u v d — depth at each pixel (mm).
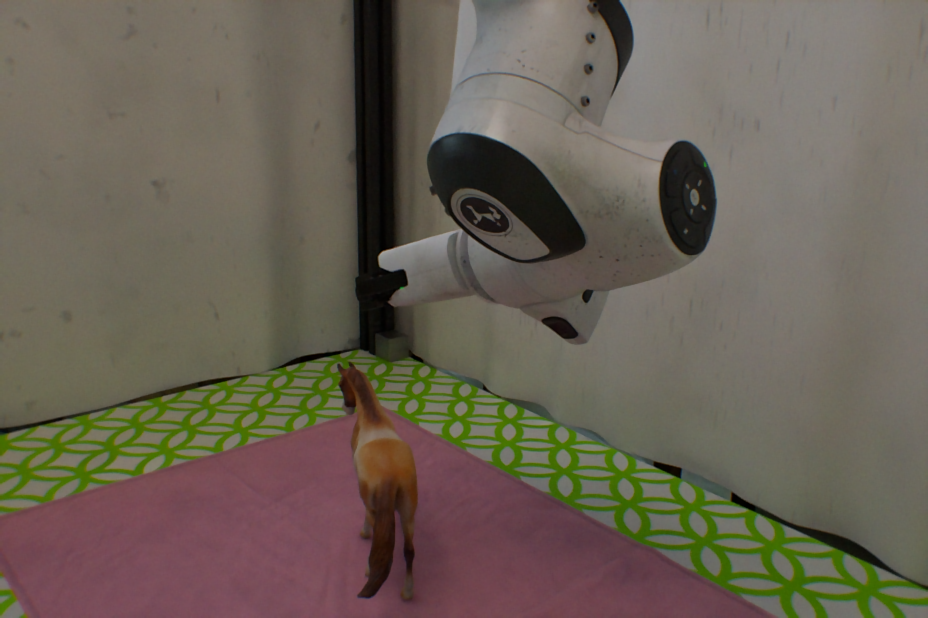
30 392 1046
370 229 1264
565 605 717
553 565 782
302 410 1110
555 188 497
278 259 1227
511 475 948
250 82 1133
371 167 1237
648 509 884
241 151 1146
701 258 904
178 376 1176
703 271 906
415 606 719
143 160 1077
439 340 1262
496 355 1162
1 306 1006
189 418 1079
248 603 719
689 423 957
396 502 709
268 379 1213
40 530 821
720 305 898
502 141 483
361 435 773
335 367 1265
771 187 831
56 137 998
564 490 919
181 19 1071
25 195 994
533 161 486
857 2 732
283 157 1204
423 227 1254
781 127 812
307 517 854
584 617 710
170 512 857
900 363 764
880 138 739
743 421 898
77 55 995
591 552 804
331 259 1292
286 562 778
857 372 796
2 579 745
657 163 499
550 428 1072
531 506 884
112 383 1107
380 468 703
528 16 521
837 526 842
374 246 1271
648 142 511
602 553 802
